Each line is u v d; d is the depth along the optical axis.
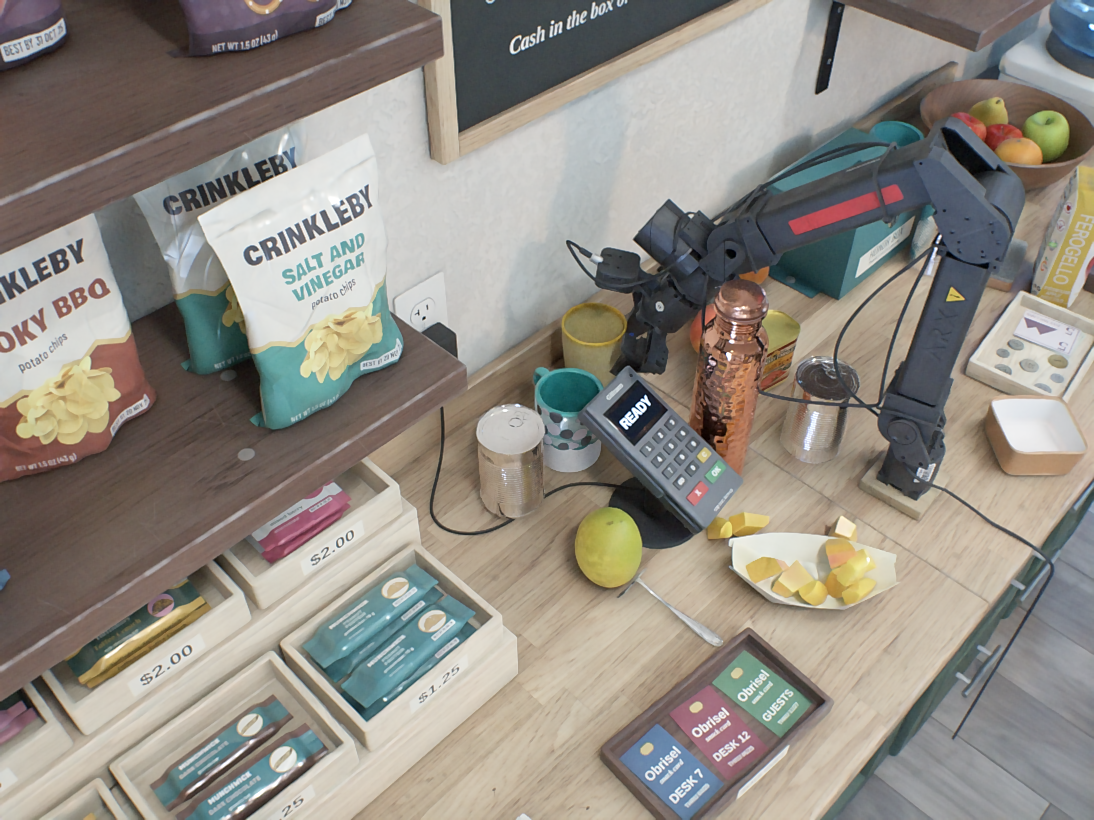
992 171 0.956
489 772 0.970
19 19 0.559
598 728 1.002
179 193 0.715
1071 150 1.657
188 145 0.539
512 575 1.130
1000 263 0.948
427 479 1.228
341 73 0.587
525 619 1.090
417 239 1.077
